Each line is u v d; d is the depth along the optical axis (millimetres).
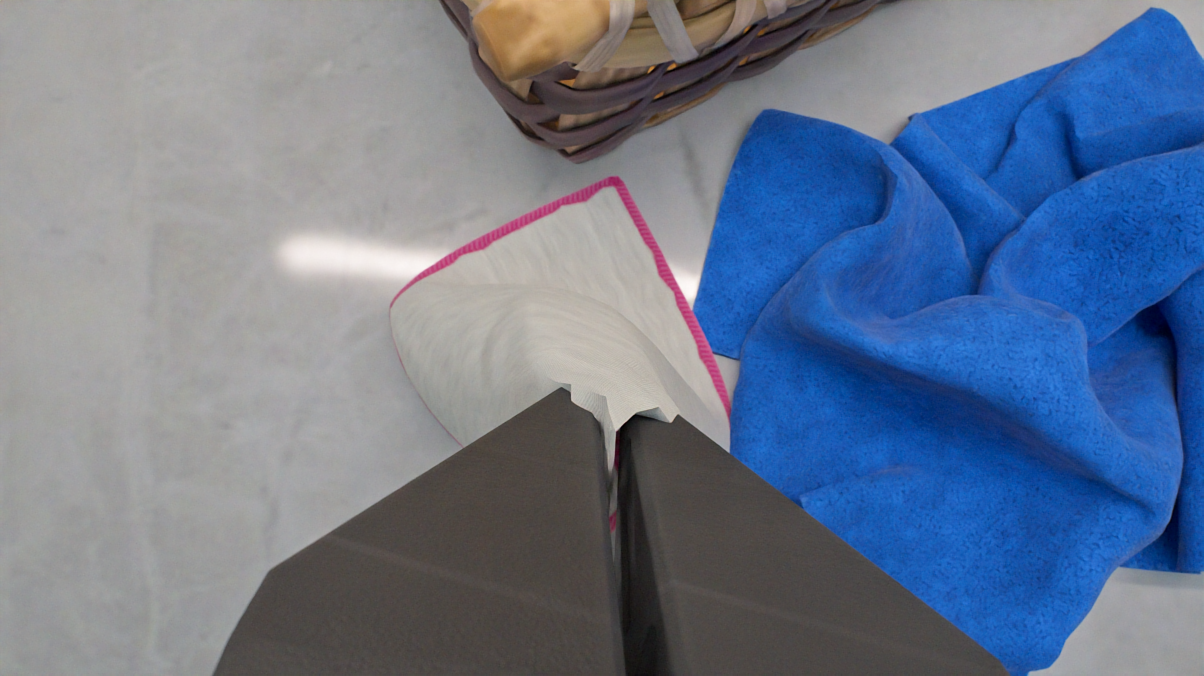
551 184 280
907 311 269
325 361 271
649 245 276
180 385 269
